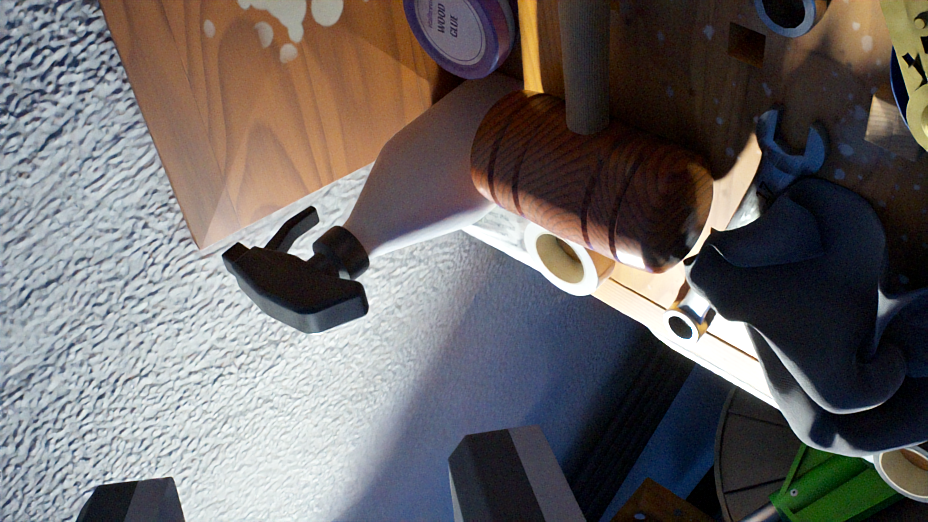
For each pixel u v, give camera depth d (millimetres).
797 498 994
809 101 464
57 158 558
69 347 628
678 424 1770
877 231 466
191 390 742
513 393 1174
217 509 831
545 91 599
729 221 547
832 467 993
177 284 680
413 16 617
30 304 588
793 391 521
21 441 630
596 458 1374
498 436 92
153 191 626
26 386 615
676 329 642
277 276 597
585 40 494
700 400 1810
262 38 598
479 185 578
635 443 1431
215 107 608
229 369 765
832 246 504
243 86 611
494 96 670
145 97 575
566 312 1192
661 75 523
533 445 90
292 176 677
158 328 684
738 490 1072
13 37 501
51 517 682
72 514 696
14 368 601
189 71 582
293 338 808
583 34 492
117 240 623
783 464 1066
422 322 949
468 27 587
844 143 464
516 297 1071
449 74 704
